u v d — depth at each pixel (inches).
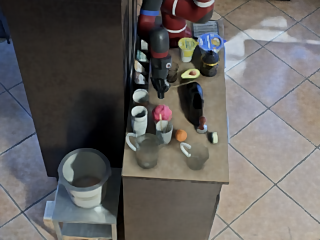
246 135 142.59
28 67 96.34
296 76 156.70
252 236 124.66
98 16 85.56
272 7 175.16
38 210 126.05
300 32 168.45
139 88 105.22
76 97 102.90
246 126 144.53
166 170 95.17
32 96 103.21
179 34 113.27
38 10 85.04
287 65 159.28
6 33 155.04
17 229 122.83
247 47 163.13
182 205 103.52
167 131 99.79
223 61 112.41
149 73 106.23
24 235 122.02
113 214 113.45
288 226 126.70
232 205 129.42
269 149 140.15
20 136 138.78
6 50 157.40
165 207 104.51
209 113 103.63
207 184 96.42
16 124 141.08
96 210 113.83
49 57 93.94
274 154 139.25
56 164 123.66
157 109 98.63
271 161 137.85
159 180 94.93
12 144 137.13
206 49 110.25
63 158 109.53
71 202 114.71
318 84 155.18
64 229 119.96
